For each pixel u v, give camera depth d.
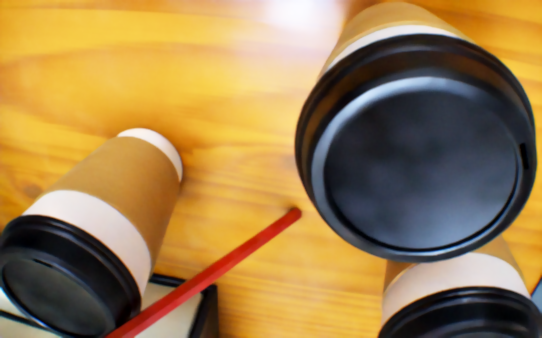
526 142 0.097
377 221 0.120
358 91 0.100
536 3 0.175
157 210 0.199
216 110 0.228
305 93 0.216
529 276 0.260
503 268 0.157
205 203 0.262
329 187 0.117
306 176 0.116
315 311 0.300
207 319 0.278
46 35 0.216
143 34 0.210
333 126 0.105
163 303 0.176
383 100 0.099
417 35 0.102
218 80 0.219
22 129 0.252
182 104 0.229
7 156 0.266
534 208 0.233
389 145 0.107
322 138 0.107
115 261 0.159
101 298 0.152
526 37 0.184
